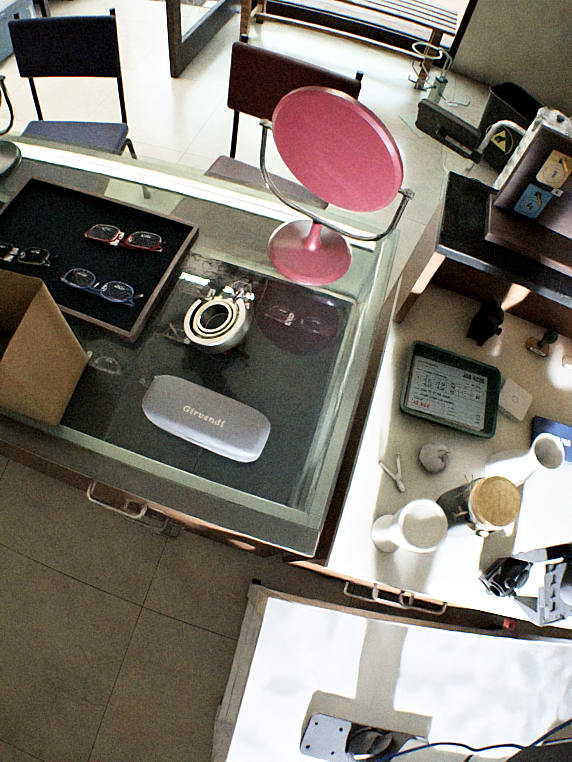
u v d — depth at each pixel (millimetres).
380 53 2558
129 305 643
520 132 1555
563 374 861
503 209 663
